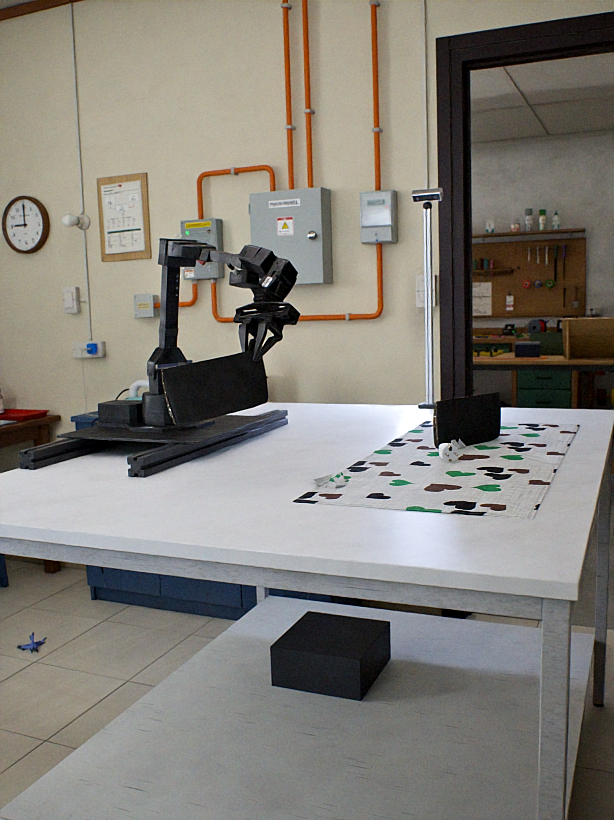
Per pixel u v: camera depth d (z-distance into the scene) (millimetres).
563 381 6526
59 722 2383
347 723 1923
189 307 3359
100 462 1745
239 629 2510
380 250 2952
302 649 2086
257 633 2475
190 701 2056
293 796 1639
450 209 2851
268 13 3033
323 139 3018
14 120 3594
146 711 2010
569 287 6898
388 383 3052
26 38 3505
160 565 1166
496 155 7008
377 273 2969
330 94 2981
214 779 1708
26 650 2903
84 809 1612
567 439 1825
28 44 3505
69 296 3554
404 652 2305
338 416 2323
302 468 1614
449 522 1190
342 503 1316
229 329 3297
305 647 2098
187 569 1148
